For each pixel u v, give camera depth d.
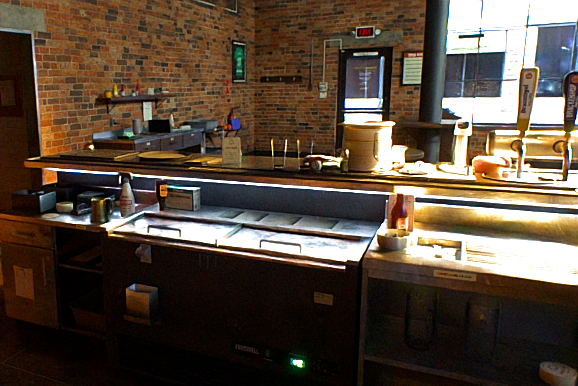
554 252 1.858
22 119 5.852
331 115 10.180
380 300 2.263
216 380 2.432
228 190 3.013
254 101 10.880
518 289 1.641
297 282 2.126
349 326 2.055
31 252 3.073
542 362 1.836
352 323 2.047
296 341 2.177
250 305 2.249
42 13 5.316
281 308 2.182
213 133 9.210
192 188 2.849
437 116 5.650
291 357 2.195
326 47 9.989
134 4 6.764
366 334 1.940
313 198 2.781
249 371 2.337
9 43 5.735
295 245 2.169
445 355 1.897
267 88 10.695
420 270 1.759
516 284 1.630
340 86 10.097
